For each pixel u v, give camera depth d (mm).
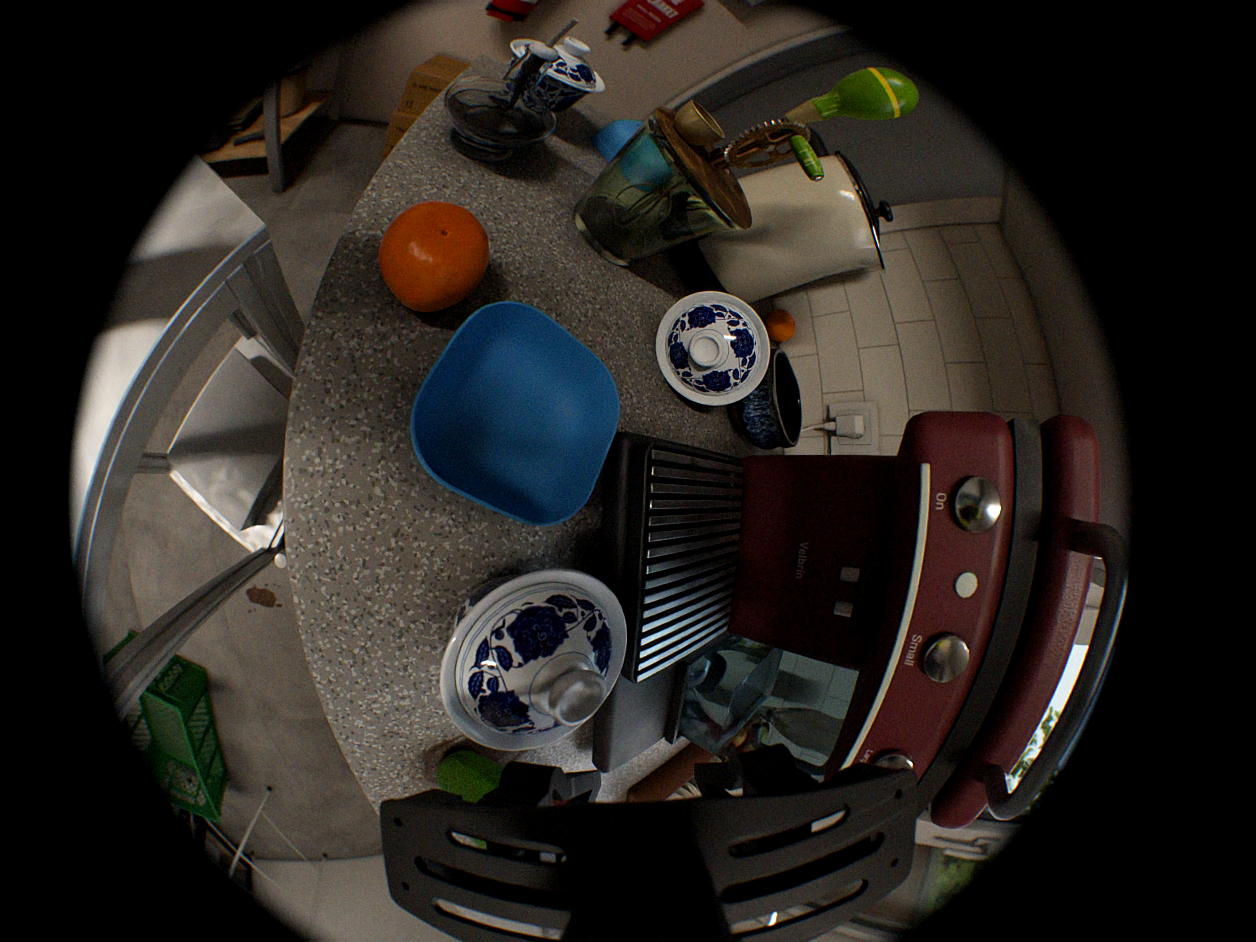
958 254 163
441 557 155
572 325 199
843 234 159
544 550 197
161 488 276
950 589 62
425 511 148
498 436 168
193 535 375
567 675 107
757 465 269
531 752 194
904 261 250
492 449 166
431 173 112
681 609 221
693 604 231
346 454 119
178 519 331
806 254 198
